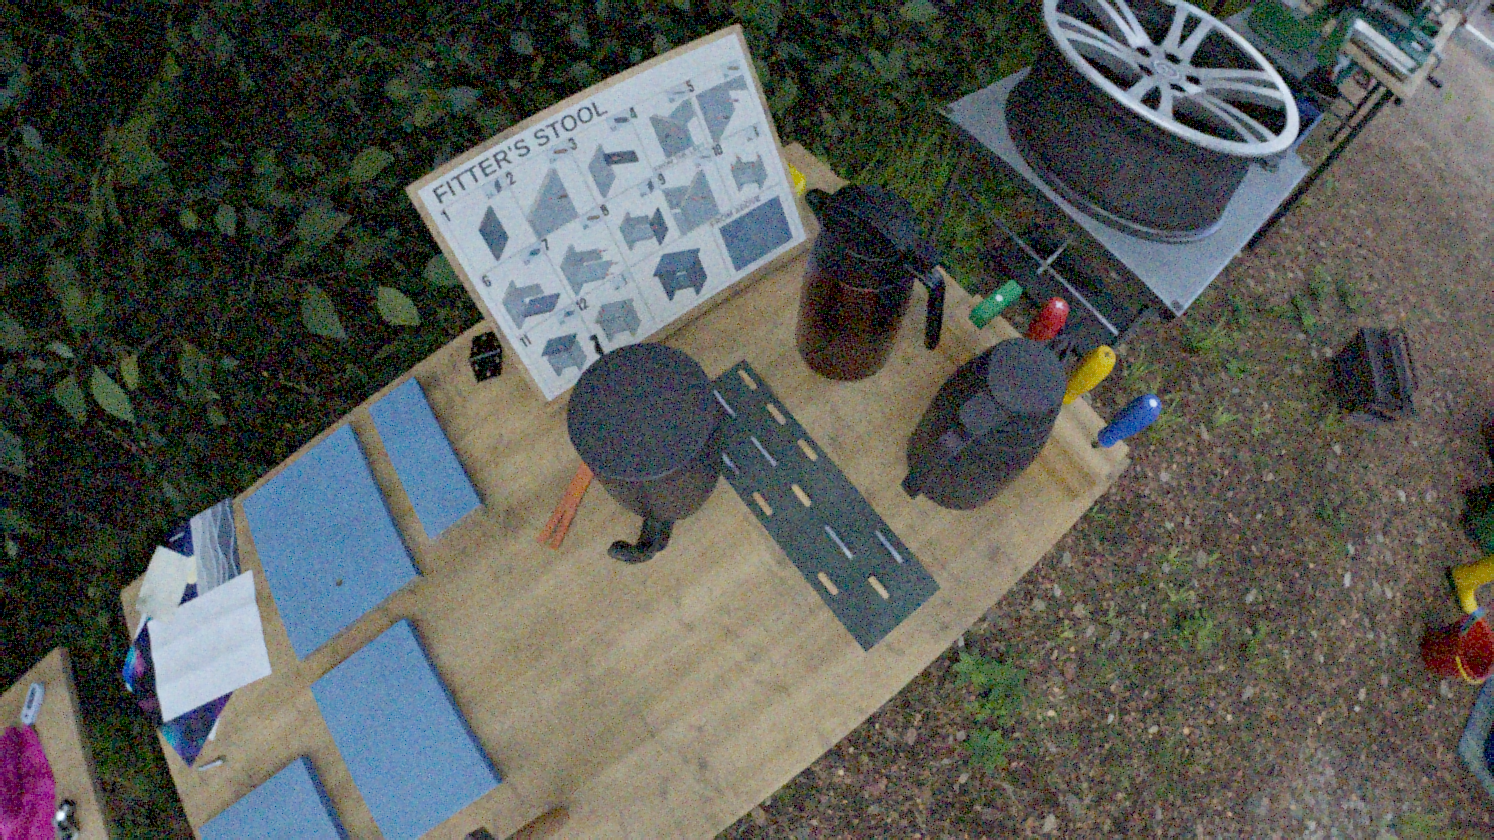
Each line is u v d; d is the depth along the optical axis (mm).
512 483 735
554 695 636
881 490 737
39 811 505
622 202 704
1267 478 1538
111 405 640
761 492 732
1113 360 590
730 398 781
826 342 720
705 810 590
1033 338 661
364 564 670
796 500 728
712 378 796
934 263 576
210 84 1019
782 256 844
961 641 1377
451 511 701
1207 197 904
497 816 578
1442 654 1218
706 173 744
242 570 676
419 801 563
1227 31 928
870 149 1842
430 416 751
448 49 1145
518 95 1613
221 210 848
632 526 717
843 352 724
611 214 703
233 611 650
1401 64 1179
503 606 674
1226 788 1199
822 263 632
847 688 644
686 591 687
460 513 700
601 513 722
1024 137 1058
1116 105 828
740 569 698
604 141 661
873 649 662
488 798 585
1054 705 1307
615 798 592
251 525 684
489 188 615
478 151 593
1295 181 1092
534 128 613
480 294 658
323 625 637
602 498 730
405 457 728
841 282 627
